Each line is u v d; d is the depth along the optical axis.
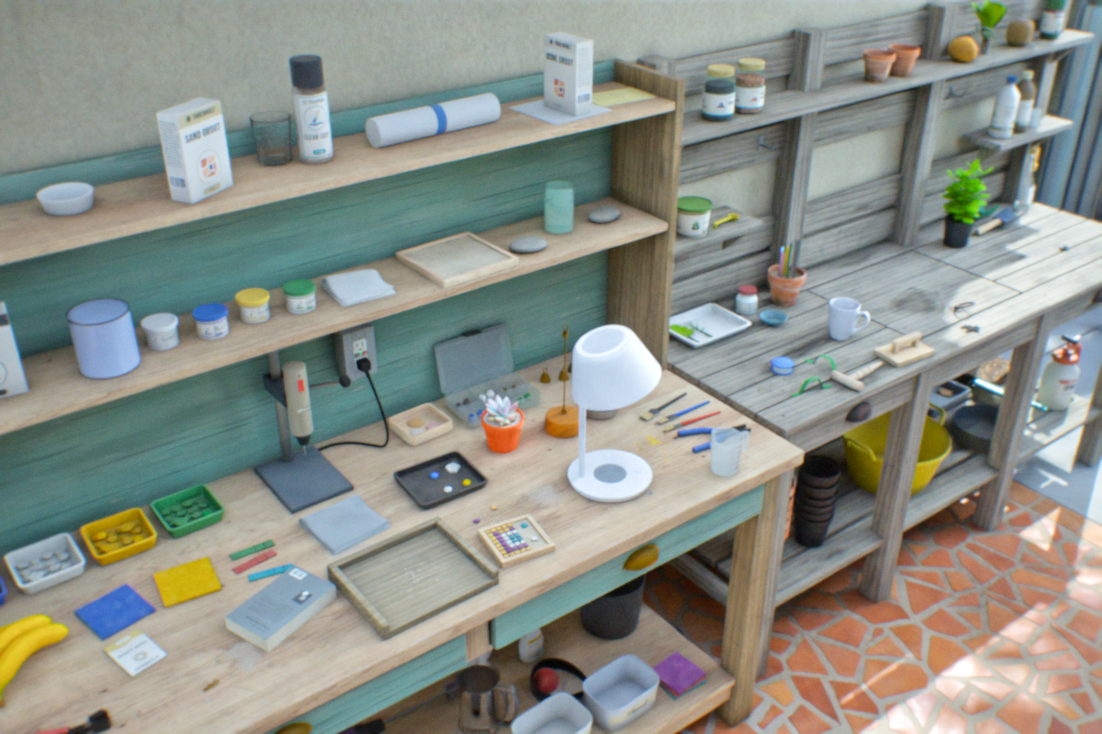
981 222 3.831
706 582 3.151
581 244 2.539
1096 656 3.201
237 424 2.406
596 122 2.391
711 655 3.204
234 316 2.212
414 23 2.296
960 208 3.574
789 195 3.187
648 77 2.561
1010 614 3.357
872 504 3.433
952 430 3.779
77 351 1.974
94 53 1.938
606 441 2.571
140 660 1.943
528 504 2.355
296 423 2.299
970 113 3.699
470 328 2.705
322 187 2.047
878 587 3.368
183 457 2.357
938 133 3.631
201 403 2.331
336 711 1.974
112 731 1.807
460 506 2.348
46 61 1.896
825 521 3.191
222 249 2.218
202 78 2.072
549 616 2.244
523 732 2.689
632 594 2.928
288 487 2.384
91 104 1.969
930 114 3.433
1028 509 3.826
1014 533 3.708
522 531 2.254
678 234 2.893
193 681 1.905
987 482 3.654
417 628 2.021
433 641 2.017
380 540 2.246
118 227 1.844
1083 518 3.779
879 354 2.969
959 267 3.494
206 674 1.919
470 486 2.375
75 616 2.047
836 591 3.448
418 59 2.336
